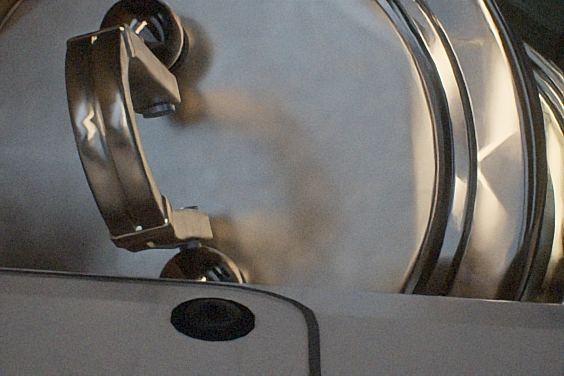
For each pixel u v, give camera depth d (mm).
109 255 119
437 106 115
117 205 94
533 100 116
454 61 116
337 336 84
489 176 115
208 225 112
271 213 116
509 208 115
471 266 115
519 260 115
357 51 116
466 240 115
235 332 83
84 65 94
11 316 84
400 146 114
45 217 120
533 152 115
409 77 115
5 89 122
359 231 115
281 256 116
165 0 119
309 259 115
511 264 115
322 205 115
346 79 116
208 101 118
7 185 121
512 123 115
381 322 86
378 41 115
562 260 196
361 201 115
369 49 115
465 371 81
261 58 117
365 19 116
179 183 118
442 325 86
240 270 116
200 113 118
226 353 81
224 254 112
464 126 115
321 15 116
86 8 121
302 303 88
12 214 121
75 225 120
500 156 115
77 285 88
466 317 87
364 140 115
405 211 114
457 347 84
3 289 87
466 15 116
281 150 116
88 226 120
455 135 115
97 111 92
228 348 82
